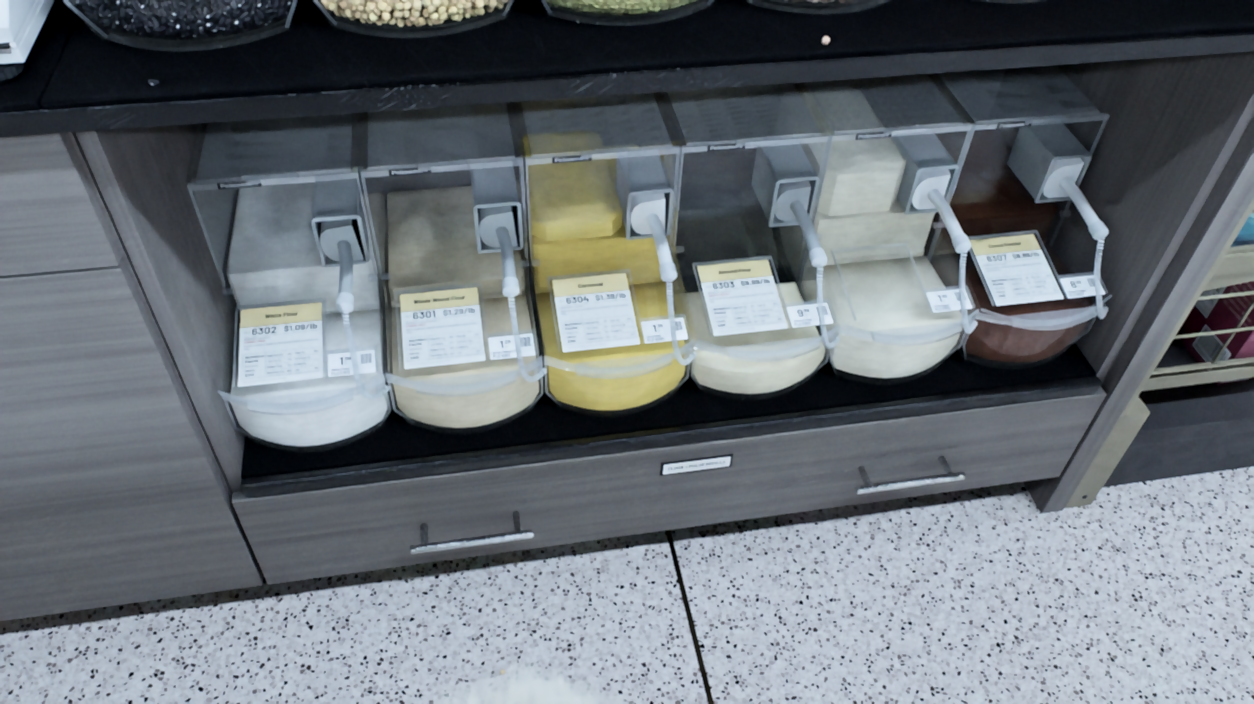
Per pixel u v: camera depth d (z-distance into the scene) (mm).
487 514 1361
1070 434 1484
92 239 929
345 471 1249
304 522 1299
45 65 842
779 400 1360
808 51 902
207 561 1322
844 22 945
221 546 1304
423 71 855
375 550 1374
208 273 1194
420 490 1295
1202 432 1603
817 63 902
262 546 1320
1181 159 1207
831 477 1450
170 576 1331
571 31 915
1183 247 1247
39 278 950
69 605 1336
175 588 1353
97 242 932
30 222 904
